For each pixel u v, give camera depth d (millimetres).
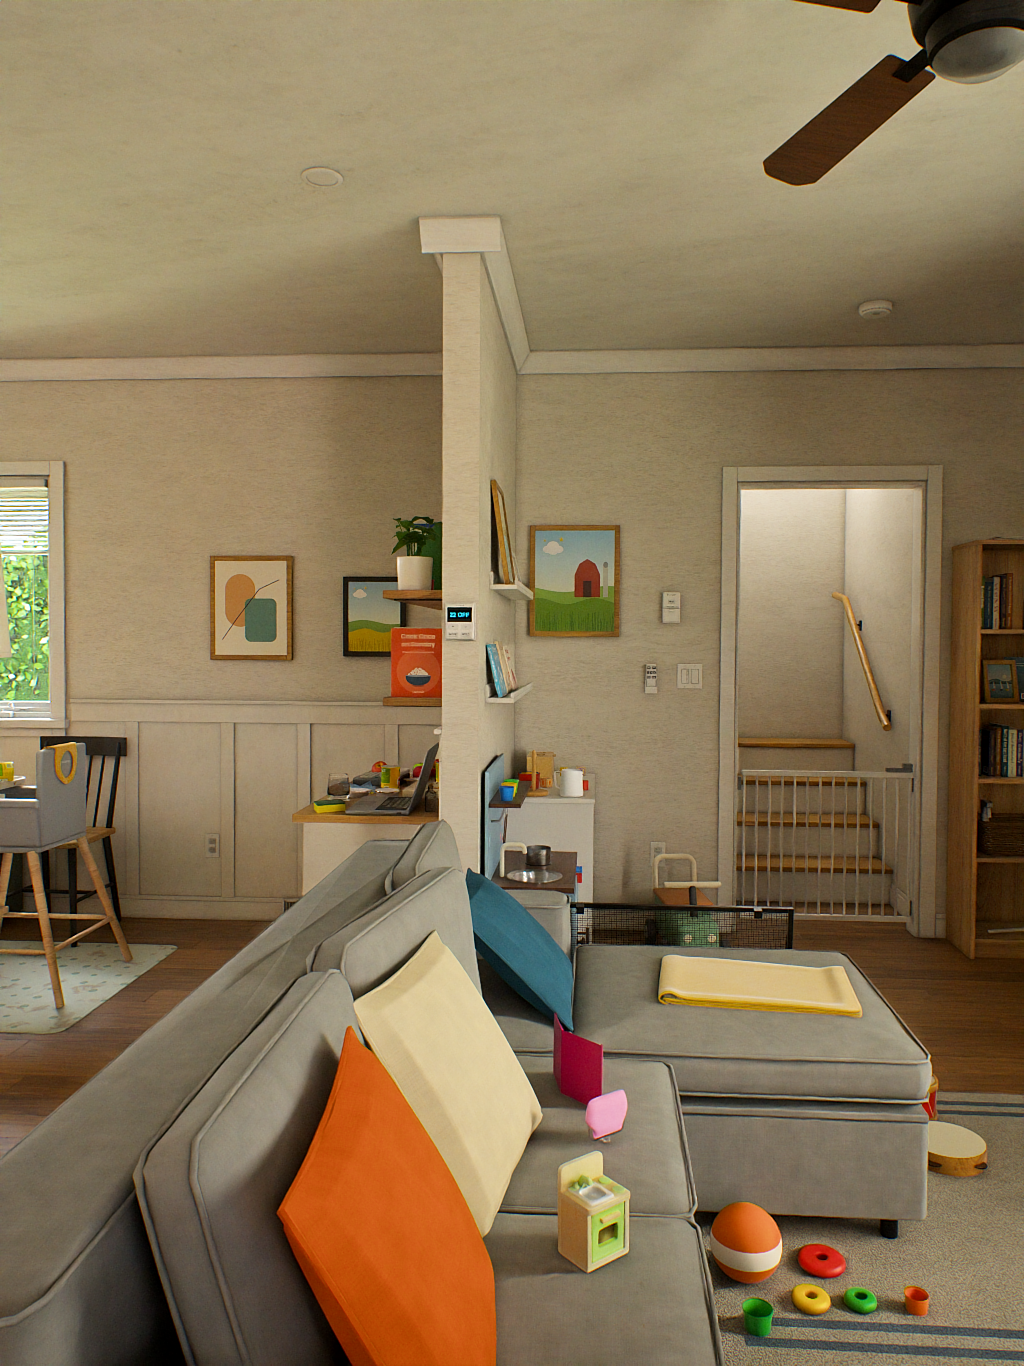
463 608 3210
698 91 2417
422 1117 1561
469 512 3222
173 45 2242
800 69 2322
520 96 2444
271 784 4781
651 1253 1485
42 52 2271
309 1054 1353
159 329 4287
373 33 2194
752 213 3100
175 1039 1478
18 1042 3326
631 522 4623
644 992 2567
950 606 4533
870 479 4525
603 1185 1492
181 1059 1407
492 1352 1198
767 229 3219
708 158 2751
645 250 3397
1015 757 4302
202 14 2131
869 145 2674
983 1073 3127
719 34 2191
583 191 2956
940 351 4455
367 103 2479
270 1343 1065
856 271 3577
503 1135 1655
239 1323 1047
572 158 2755
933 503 4508
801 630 6224
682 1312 1361
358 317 4114
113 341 4462
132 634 4809
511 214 3117
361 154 2739
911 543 4880
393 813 3433
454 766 3251
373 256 3462
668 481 4606
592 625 4631
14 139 2667
